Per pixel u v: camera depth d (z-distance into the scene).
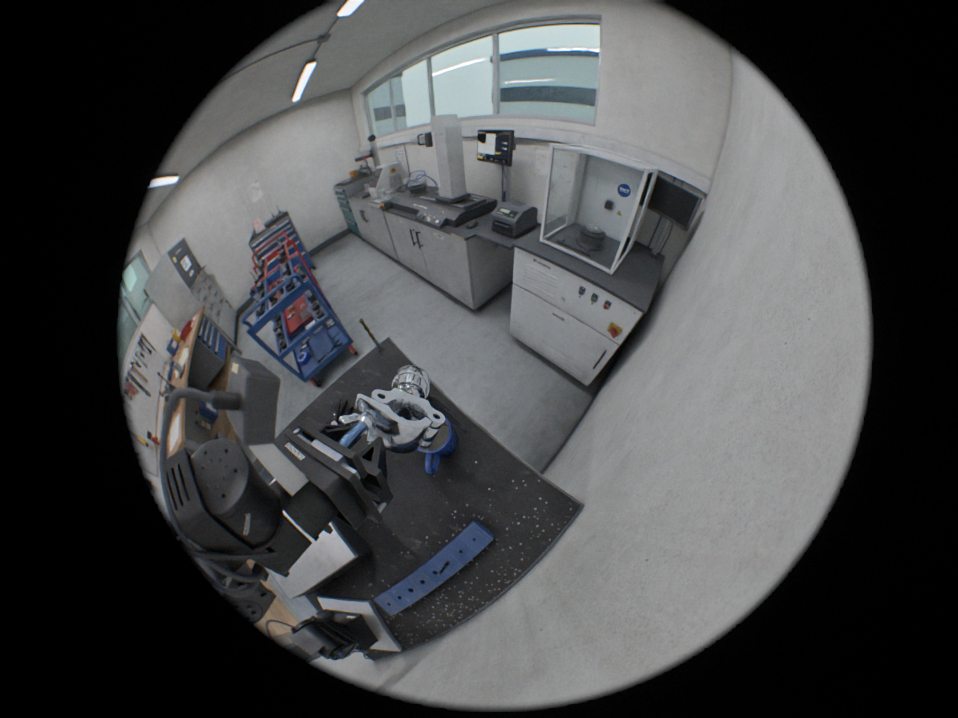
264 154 1.253
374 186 2.043
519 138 1.215
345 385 0.511
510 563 0.281
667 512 0.145
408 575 0.251
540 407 1.478
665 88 0.403
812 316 0.054
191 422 0.649
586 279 0.933
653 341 0.745
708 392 0.219
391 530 0.312
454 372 1.651
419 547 0.295
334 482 0.110
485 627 0.148
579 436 0.991
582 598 0.120
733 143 0.279
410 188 1.655
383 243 2.400
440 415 0.254
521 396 1.531
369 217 2.207
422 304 2.095
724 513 0.074
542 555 0.291
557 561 0.241
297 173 1.917
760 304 0.156
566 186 1.292
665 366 0.467
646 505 0.189
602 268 0.948
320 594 0.156
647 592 0.070
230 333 1.691
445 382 1.600
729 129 0.296
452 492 0.373
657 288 1.302
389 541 0.295
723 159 0.423
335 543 0.217
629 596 0.080
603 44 0.355
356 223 2.789
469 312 2.019
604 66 0.493
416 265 2.126
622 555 0.145
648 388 0.503
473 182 1.787
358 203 2.154
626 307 0.878
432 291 2.207
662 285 1.241
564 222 1.278
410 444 0.222
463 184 1.431
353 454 0.135
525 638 0.091
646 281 0.926
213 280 1.501
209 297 1.331
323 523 0.098
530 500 0.362
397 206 1.741
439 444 0.428
